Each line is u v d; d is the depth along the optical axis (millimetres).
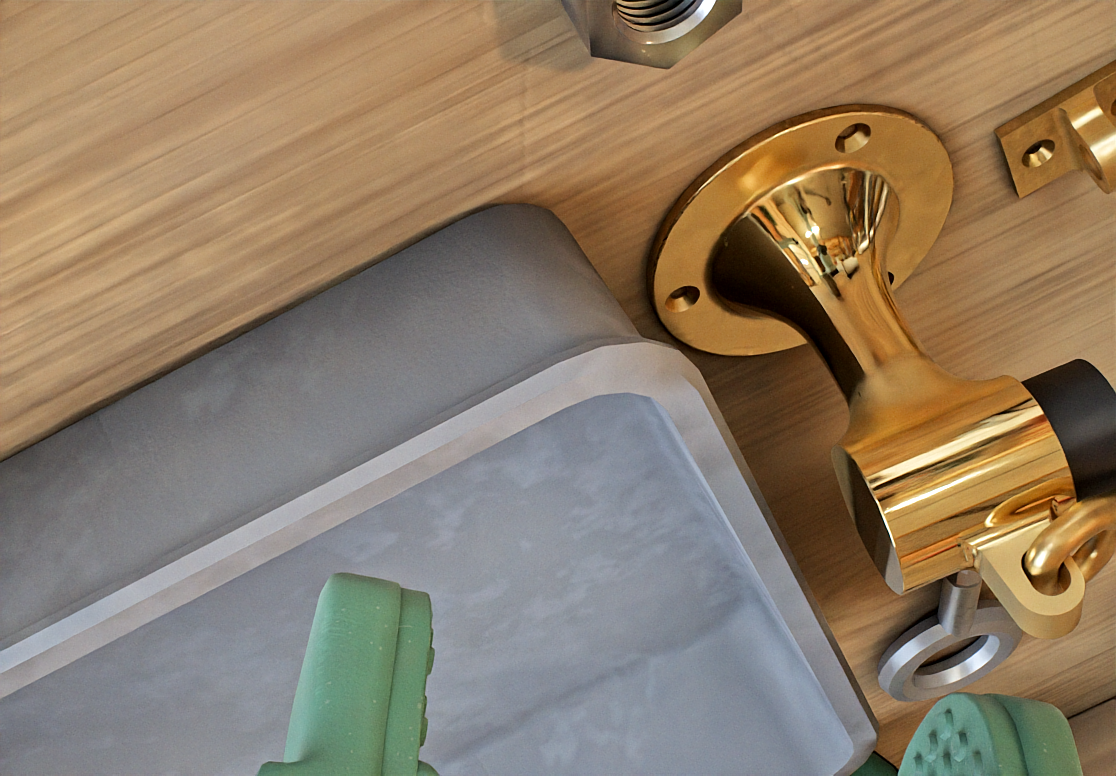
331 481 304
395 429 313
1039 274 433
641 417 416
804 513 485
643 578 476
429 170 333
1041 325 452
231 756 473
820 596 527
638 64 308
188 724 453
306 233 335
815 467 468
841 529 499
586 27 299
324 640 158
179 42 291
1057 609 316
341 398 323
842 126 360
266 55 299
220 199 321
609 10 296
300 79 306
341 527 409
